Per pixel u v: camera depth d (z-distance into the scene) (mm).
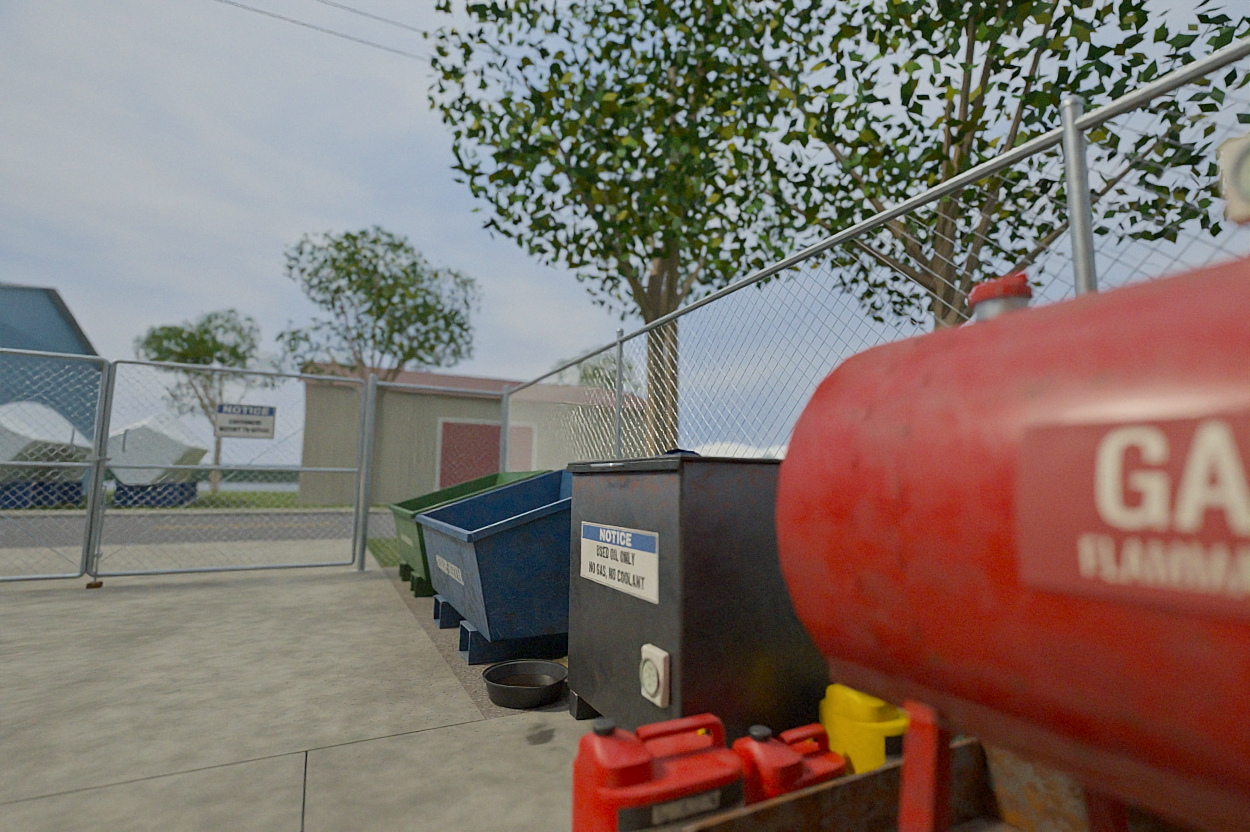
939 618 817
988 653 769
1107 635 636
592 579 2070
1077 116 1546
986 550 746
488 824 1468
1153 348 667
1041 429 717
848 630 984
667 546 1643
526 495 4214
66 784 1634
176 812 1504
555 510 2712
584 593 2124
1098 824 1143
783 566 1092
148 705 2211
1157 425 617
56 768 1724
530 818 1497
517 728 2045
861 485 930
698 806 1197
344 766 1757
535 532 2686
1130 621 617
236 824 1455
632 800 1146
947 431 833
